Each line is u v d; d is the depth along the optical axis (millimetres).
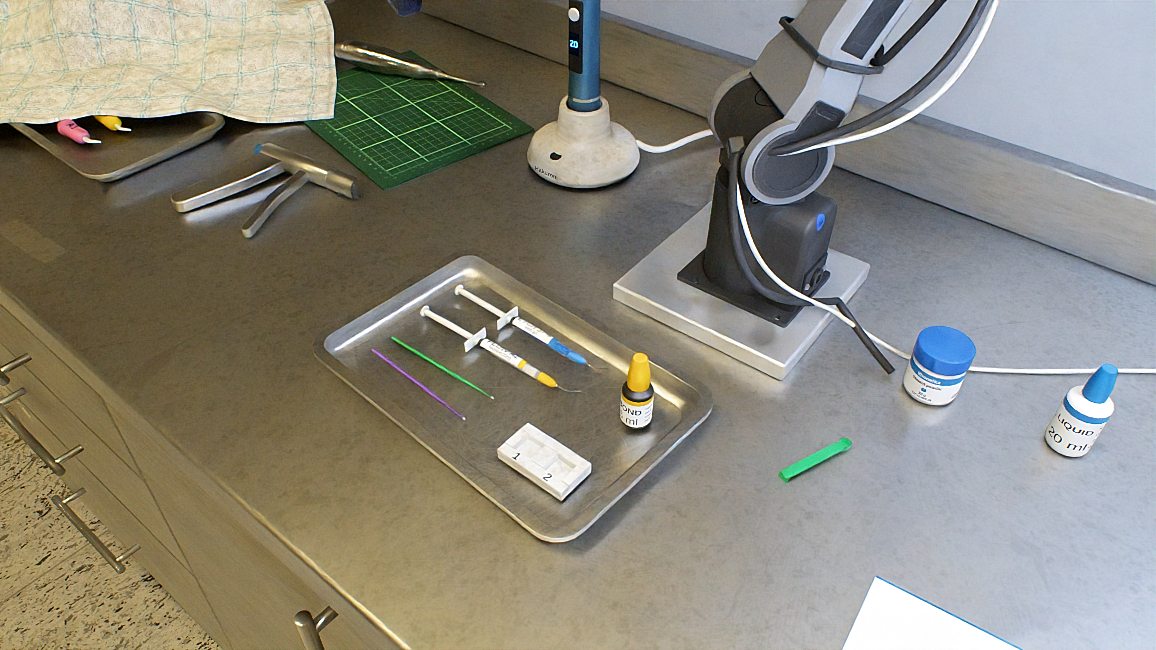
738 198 580
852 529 519
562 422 580
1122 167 684
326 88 932
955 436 575
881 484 545
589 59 751
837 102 543
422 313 652
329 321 658
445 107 909
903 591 481
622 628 471
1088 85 669
